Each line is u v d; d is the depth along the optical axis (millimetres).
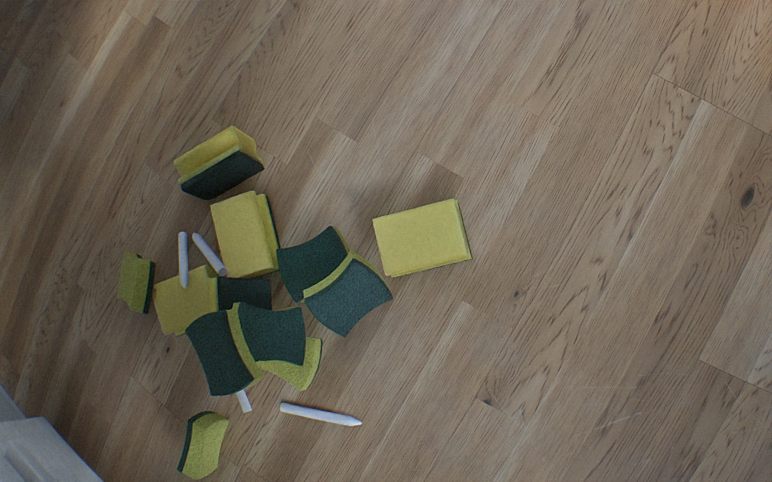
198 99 784
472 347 696
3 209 738
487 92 780
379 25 808
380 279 681
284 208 742
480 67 789
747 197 739
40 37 822
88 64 804
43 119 780
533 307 708
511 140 763
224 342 561
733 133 762
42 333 685
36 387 659
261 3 822
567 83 782
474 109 775
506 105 775
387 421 670
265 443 657
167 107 782
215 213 695
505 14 809
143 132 772
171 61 801
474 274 720
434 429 668
